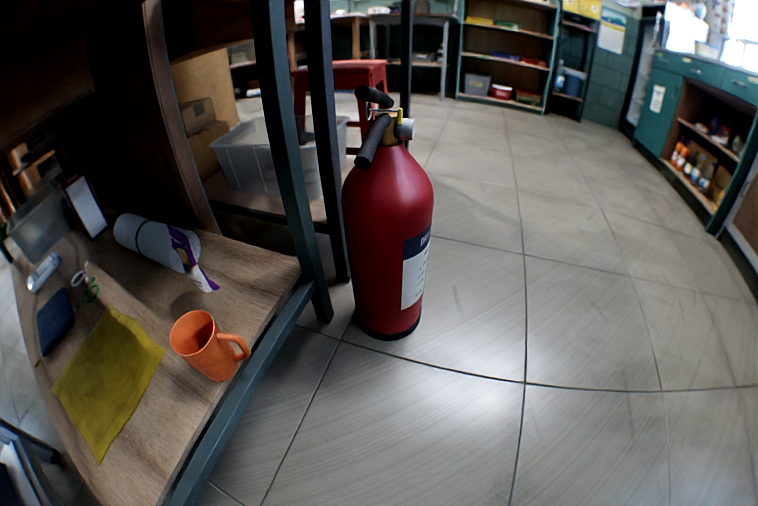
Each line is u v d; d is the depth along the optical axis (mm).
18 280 368
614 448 338
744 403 260
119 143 551
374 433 425
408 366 534
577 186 1134
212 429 279
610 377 465
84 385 246
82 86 273
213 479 312
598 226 901
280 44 272
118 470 170
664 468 259
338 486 344
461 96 2255
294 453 384
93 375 266
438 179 1121
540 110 2078
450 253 791
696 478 200
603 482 290
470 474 359
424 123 1696
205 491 288
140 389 281
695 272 683
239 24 613
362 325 579
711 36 855
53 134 600
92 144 626
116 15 249
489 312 634
